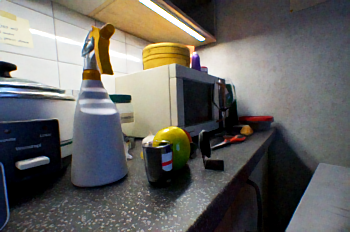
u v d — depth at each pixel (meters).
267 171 0.852
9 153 0.229
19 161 0.229
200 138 0.330
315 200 0.264
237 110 0.948
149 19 0.720
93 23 0.698
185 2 0.973
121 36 0.809
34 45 0.543
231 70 0.953
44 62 0.563
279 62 0.814
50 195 0.244
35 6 0.548
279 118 0.829
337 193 0.283
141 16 0.694
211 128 0.724
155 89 0.567
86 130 0.261
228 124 0.941
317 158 0.754
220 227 0.328
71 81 0.629
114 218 0.185
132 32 0.835
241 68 0.920
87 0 0.584
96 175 0.260
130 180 0.283
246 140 0.566
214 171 0.308
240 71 0.925
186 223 0.173
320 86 0.732
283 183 0.837
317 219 0.222
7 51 0.495
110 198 0.228
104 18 0.699
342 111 0.698
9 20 0.498
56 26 0.592
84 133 0.261
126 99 0.490
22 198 0.240
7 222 0.190
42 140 0.258
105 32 0.250
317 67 0.734
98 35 0.261
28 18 0.533
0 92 0.238
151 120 0.588
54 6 0.589
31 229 0.176
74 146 0.268
